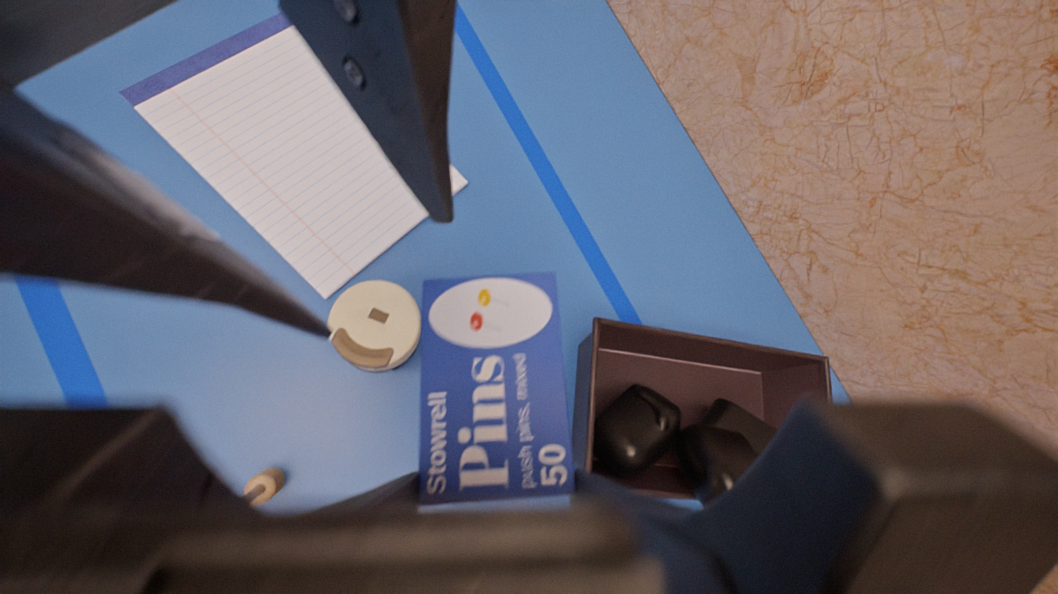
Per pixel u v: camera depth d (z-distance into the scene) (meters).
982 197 0.319
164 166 0.353
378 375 0.358
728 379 0.450
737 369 0.456
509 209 0.430
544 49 0.495
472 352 0.144
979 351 0.363
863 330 0.442
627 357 0.424
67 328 0.309
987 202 0.318
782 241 0.477
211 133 0.364
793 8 0.371
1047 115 0.276
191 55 0.382
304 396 0.339
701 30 0.451
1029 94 0.278
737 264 0.493
